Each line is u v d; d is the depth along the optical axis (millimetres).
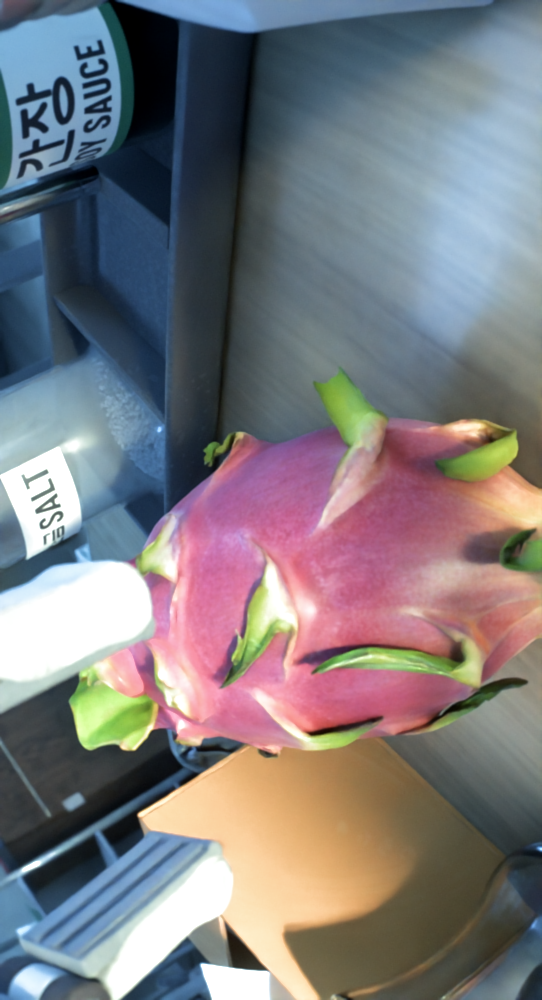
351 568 165
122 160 249
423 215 183
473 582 163
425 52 158
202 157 211
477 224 171
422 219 183
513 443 172
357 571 165
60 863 2422
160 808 296
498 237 168
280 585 164
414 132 172
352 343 225
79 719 200
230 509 180
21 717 2355
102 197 290
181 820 292
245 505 178
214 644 176
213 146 211
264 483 179
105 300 326
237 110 207
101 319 319
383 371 220
